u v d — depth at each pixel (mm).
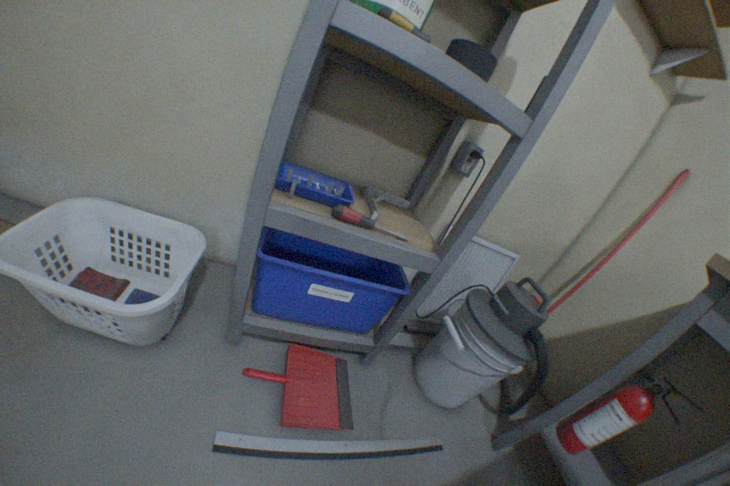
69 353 422
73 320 449
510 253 1063
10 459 213
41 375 350
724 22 369
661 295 665
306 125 696
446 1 519
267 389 619
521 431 627
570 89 669
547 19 537
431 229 963
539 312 603
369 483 499
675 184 652
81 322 490
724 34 429
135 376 477
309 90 605
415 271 1084
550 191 914
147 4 430
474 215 514
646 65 598
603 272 925
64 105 516
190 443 426
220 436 466
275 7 499
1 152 525
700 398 439
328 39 476
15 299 417
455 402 751
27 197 643
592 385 495
